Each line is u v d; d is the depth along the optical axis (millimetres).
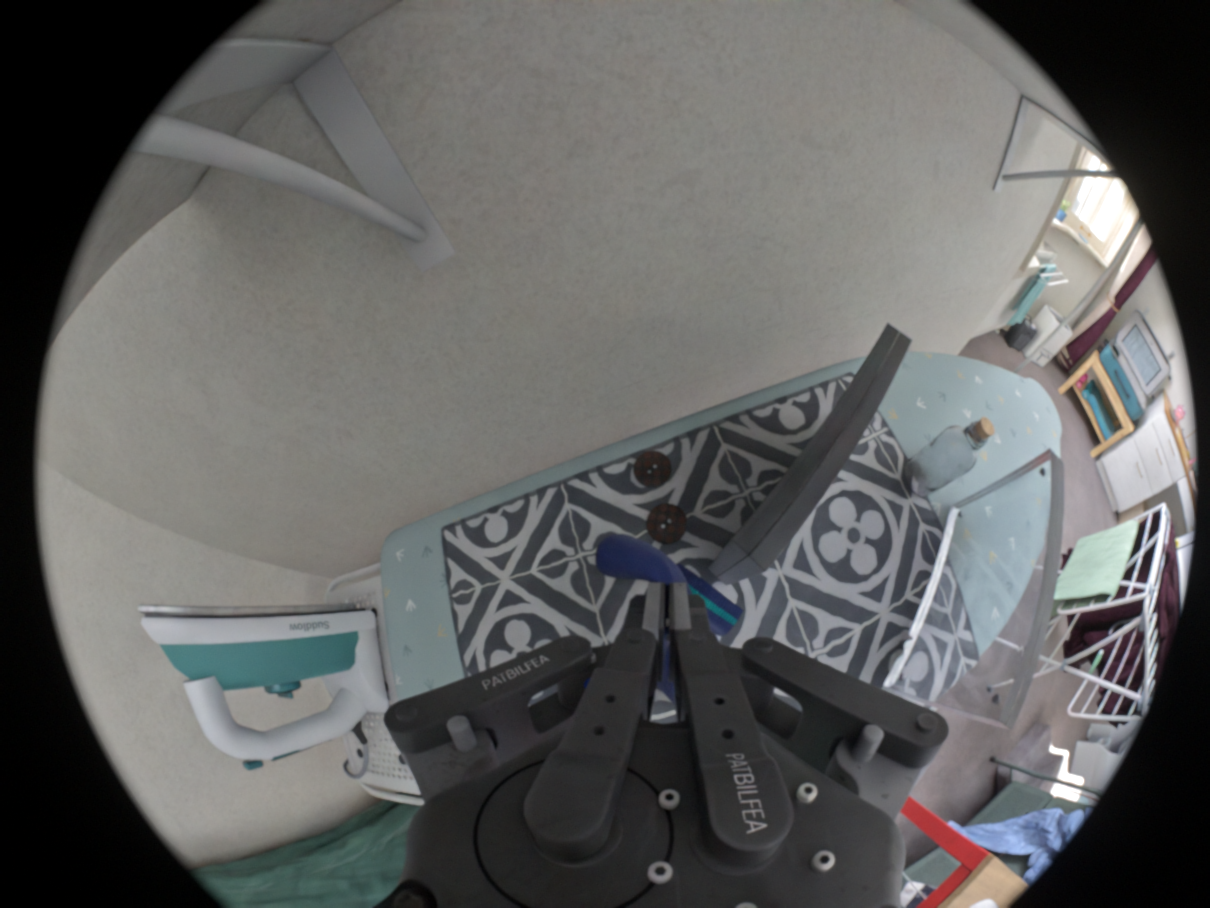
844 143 109
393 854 212
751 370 316
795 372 342
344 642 244
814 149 116
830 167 127
